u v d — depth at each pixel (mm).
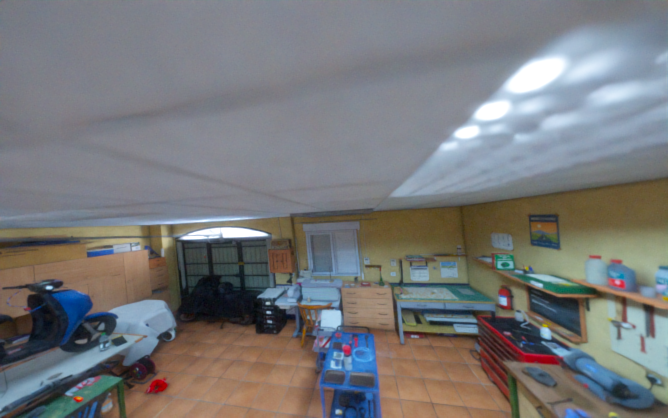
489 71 194
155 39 143
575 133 409
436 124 300
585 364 1276
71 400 1551
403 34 150
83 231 3223
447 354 2564
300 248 3820
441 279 3337
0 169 392
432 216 3346
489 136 402
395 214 3463
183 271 4355
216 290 3606
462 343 2766
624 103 301
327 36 148
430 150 432
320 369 2339
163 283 4008
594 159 609
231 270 4196
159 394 2184
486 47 171
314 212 2678
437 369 2323
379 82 201
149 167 429
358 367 1657
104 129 265
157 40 144
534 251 1939
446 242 3311
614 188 1288
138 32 137
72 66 162
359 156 432
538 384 1301
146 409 2008
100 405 1523
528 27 154
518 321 2041
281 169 501
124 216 1763
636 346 1222
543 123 335
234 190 756
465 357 2493
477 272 2970
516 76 210
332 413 1766
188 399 2099
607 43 187
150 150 339
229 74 180
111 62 160
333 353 1847
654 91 293
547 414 1217
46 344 1817
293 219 3837
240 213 2124
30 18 125
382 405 1913
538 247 1890
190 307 3544
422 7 131
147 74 175
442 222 3317
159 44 147
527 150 515
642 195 1163
